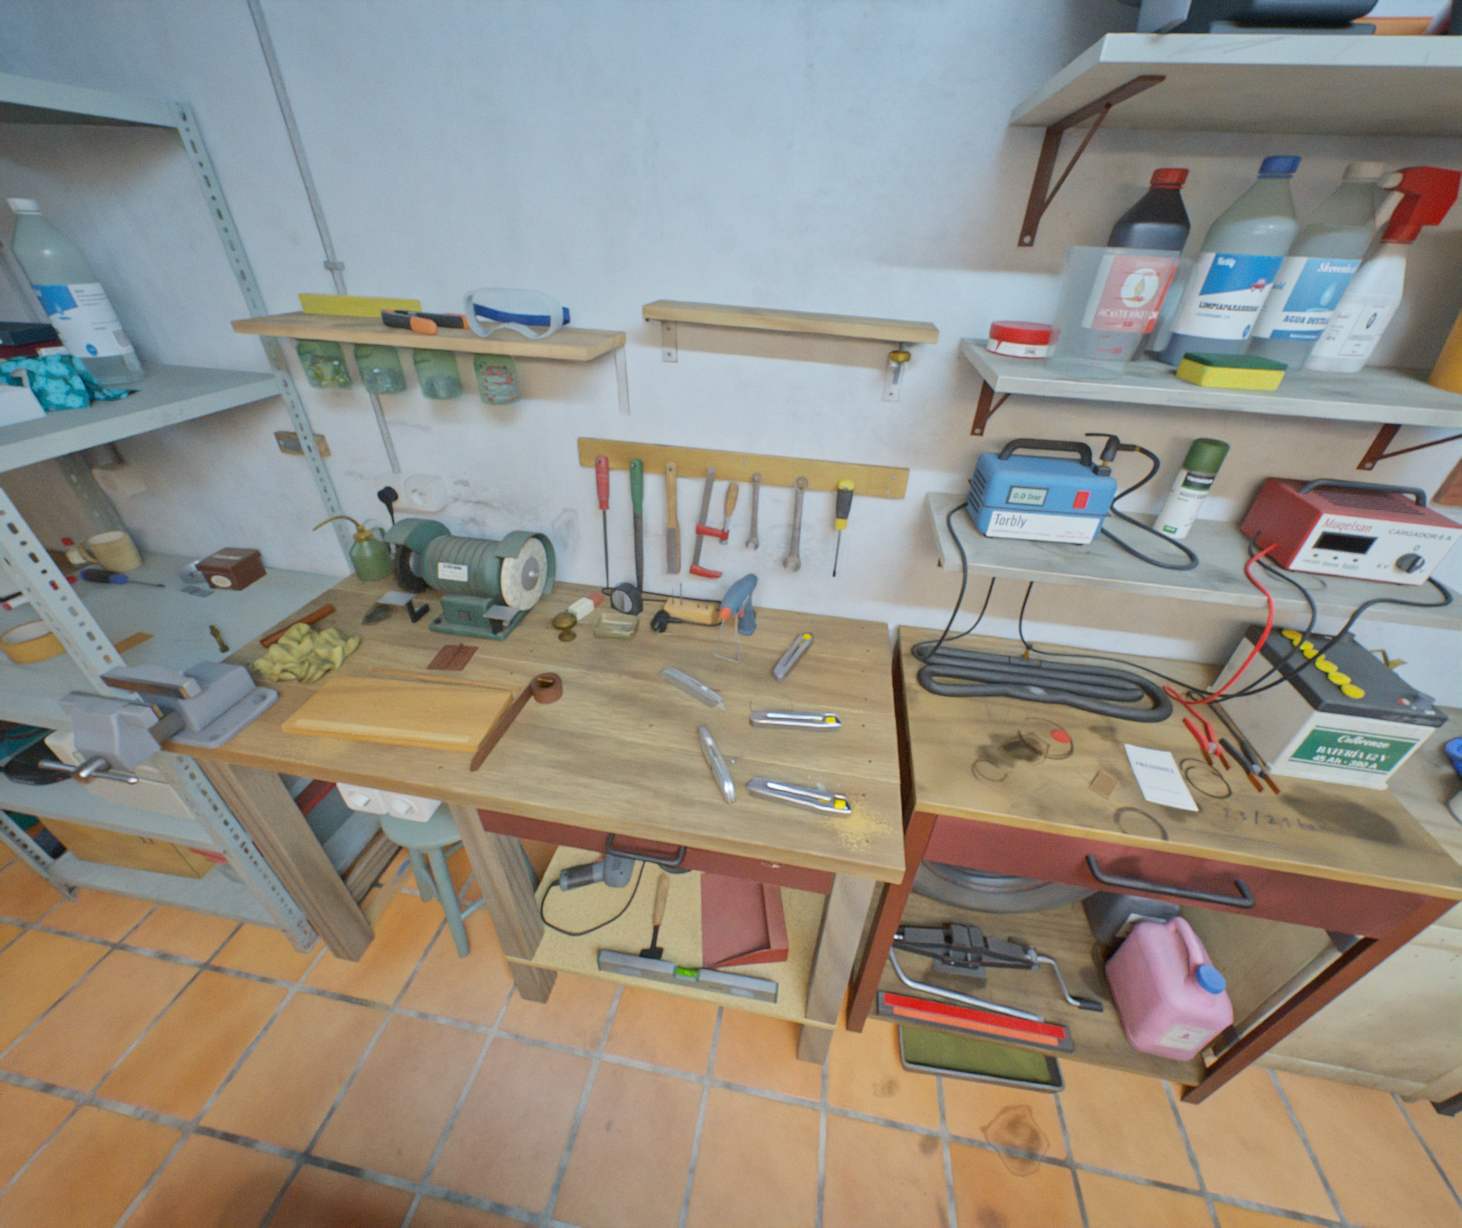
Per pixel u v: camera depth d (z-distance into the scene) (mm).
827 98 855
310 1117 1197
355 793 962
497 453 1261
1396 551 856
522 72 899
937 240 924
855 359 1038
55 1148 1143
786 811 867
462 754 933
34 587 864
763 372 1077
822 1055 1277
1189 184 838
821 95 854
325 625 1205
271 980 1406
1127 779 946
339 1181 1121
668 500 1200
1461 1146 1234
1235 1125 1248
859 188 905
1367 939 952
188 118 984
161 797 1227
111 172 1082
